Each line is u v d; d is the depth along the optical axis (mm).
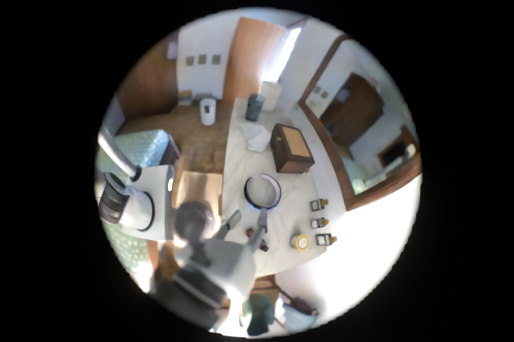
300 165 454
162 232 228
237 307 340
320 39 257
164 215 263
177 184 1087
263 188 448
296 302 300
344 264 255
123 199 109
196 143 1436
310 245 374
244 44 918
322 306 187
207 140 1519
